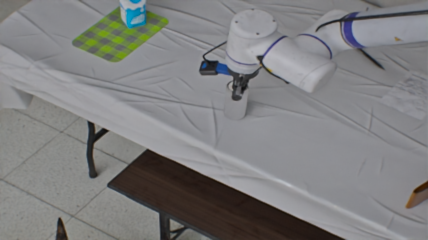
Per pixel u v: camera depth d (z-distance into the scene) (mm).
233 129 2296
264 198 2280
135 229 2900
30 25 2549
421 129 2314
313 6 2641
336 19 1942
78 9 2604
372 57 2497
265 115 2333
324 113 2343
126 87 2384
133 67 2443
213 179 2537
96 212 2943
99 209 2952
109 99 2336
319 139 2281
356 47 1957
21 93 2791
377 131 2305
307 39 1946
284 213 2461
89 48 2489
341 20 1937
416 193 2063
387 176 2203
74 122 3215
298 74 1909
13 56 2449
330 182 2181
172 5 2628
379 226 2082
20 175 3041
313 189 2155
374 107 2364
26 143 3141
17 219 2915
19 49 2463
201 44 2515
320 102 2371
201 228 2419
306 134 2291
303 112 2344
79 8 2607
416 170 2218
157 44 2510
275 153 2242
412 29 1790
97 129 3195
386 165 2227
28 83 2449
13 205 2954
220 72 2135
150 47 2501
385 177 2200
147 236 2883
